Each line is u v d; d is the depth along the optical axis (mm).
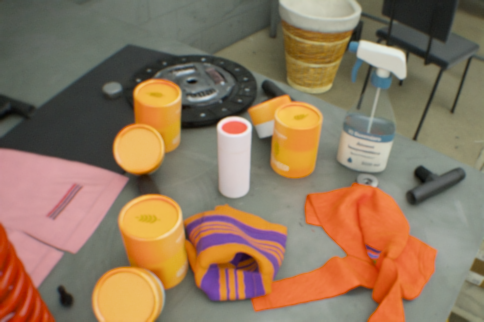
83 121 843
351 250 696
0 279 385
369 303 633
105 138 814
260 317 598
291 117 756
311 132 739
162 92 763
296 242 697
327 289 640
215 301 607
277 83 1022
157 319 575
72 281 596
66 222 665
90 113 864
